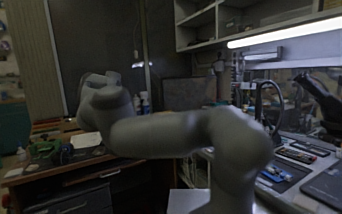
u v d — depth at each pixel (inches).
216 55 58.84
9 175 30.60
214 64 59.37
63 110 50.99
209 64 61.60
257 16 43.79
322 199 21.18
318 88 23.96
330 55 32.19
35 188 38.37
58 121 48.88
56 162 33.74
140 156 15.69
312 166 29.17
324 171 26.53
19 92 114.11
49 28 46.09
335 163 28.58
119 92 17.80
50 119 49.04
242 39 39.06
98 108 17.39
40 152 38.74
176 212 23.89
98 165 39.21
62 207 35.23
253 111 41.69
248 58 43.29
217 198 16.75
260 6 42.74
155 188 65.08
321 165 29.32
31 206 33.02
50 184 37.49
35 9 44.51
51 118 49.15
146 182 68.35
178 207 24.75
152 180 67.02
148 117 16.07
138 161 41.40
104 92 17.51
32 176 31.04
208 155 34.81
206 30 61.05
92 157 36.39
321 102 24.08
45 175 31.99
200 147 17.45
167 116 15.97
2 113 101.12
